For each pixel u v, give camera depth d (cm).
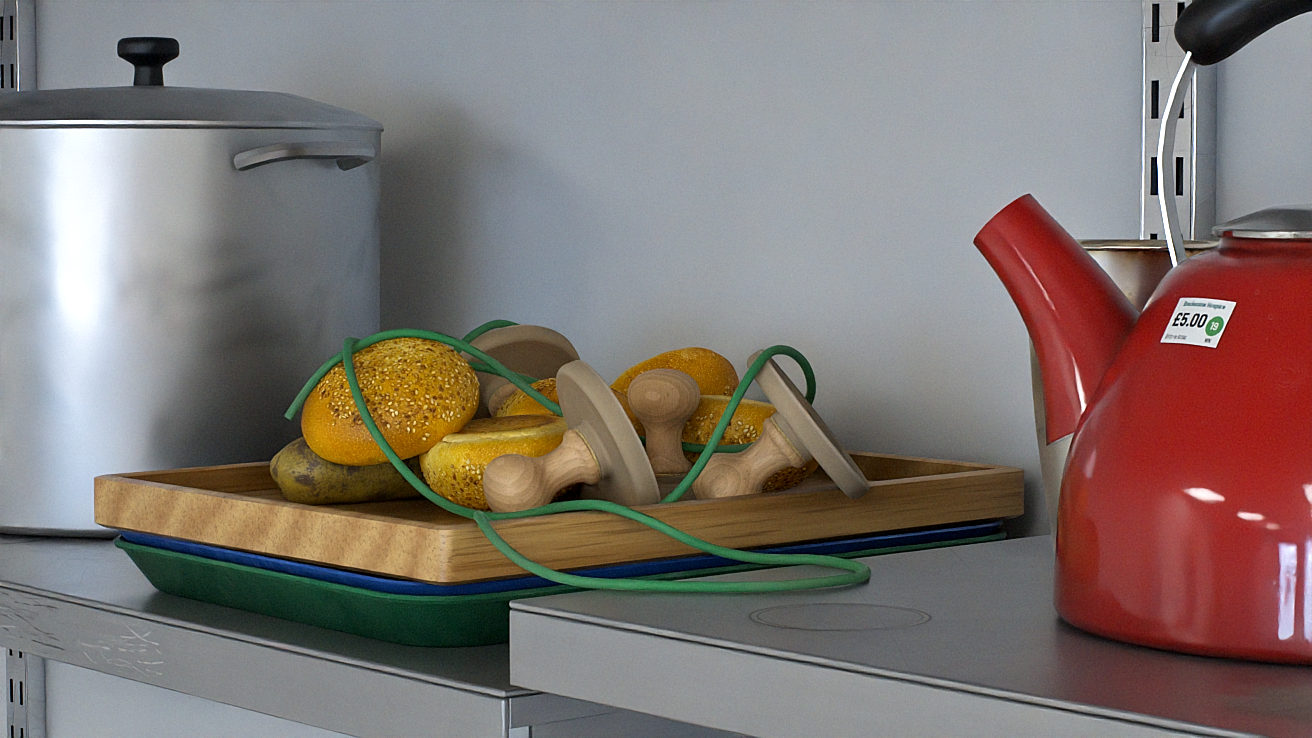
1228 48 98.5
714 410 130.1
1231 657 90.6
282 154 143.5
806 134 144.2
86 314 144.5
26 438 145.7
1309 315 91.6
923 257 138.6
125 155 144.0
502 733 104.5
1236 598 90.3
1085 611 95.3
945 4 136.8
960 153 136.5
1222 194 125.2
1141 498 92.8
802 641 94.8
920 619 99.3
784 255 145.8
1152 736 82.1
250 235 146.2
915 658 91.6
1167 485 92.1
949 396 137.7
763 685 94.1
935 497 127.2
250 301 146.4
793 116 144.8
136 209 144.2
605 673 100.0
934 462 134.2
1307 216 94.8
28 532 146.2
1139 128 128.4
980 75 135.4
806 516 122.2
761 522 120.5
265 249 146.7
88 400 144.9
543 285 160.2
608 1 155.1
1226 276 94.2
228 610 123.0
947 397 137.8
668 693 97.6
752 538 120.2
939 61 137.3
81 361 144.7
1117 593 93.6
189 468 131.3
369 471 128.7
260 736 183.4
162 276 144.6
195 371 145.4
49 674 203.1
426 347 127.1
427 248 168.0
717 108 149.0
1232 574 90.3
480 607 112.2
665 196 152.3
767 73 146.1
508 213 162.2
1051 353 100.6
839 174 142.6
